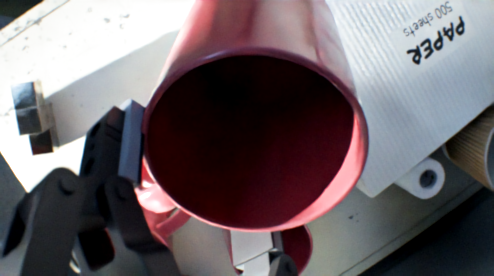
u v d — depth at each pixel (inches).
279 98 9.97
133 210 5.16
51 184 4.43
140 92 18.57
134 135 5.93
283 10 6.45
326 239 21.03
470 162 18.14
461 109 16.70
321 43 6.04
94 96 18.29
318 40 6.06
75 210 4.50
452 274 19.67
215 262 20.36
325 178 7.23
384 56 15.83
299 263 17.32
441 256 21.32
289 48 5.40
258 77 9.66
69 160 18.57
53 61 17.77
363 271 23.95
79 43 17.83
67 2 17.48
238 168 8.23
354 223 21.12
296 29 5.99
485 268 18.64
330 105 8.37
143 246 4.90
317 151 7.92
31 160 18.30
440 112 16.57
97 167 5.40
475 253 19.96
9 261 4.02
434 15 15.85
